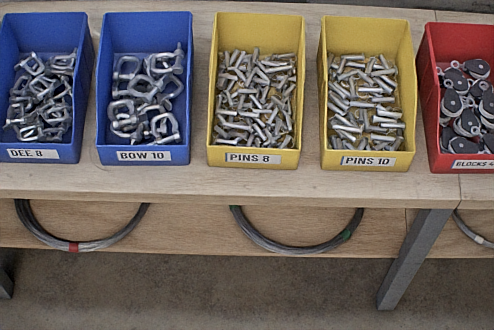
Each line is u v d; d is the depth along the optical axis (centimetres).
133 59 136.9
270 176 129.4
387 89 134.7
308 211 172.8
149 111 134.8
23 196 129.8
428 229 147.9
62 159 128.3
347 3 150.3
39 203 172.7
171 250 167.9
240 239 169.4
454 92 130.2
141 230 170.0
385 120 131.9
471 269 198.4
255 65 139.8
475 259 199.8
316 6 147.2
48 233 169.2
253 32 135.2
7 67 133.4
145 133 130.3
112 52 139.1
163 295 194.2
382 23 131.9
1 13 145.9
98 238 168.9
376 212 172.9
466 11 150.6
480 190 128.7
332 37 135.9
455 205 129.7
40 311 191.2
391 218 172.3
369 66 137.2
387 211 173.1
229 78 135.4
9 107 128.5
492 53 138.1
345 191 128.2
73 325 189.7
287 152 124.6
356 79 138.7
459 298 194.5
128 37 136.7
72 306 192.1
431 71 128.2
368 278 197.1
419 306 193.5
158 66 139.4
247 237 169.6
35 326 189.2
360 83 138.3
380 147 129.7
